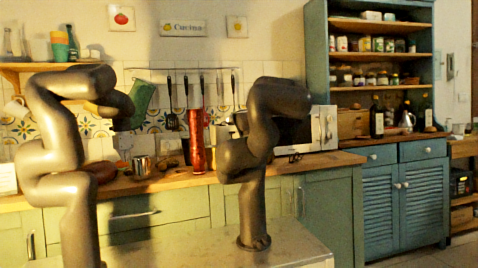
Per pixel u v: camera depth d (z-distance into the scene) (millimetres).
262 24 1698
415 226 1715
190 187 1014
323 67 1581
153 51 1509
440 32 2163
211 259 776
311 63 1710
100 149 1443
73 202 671
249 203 809
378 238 1616
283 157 1319
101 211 924
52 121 612
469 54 2276
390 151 1605
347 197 1244
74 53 1324
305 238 868
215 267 736
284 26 1744
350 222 1256
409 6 1841
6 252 852
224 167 716
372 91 1958
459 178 1924
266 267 724
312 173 1173
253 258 770
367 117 1646
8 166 913
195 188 1020
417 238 1710
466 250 1789
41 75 636
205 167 1187
